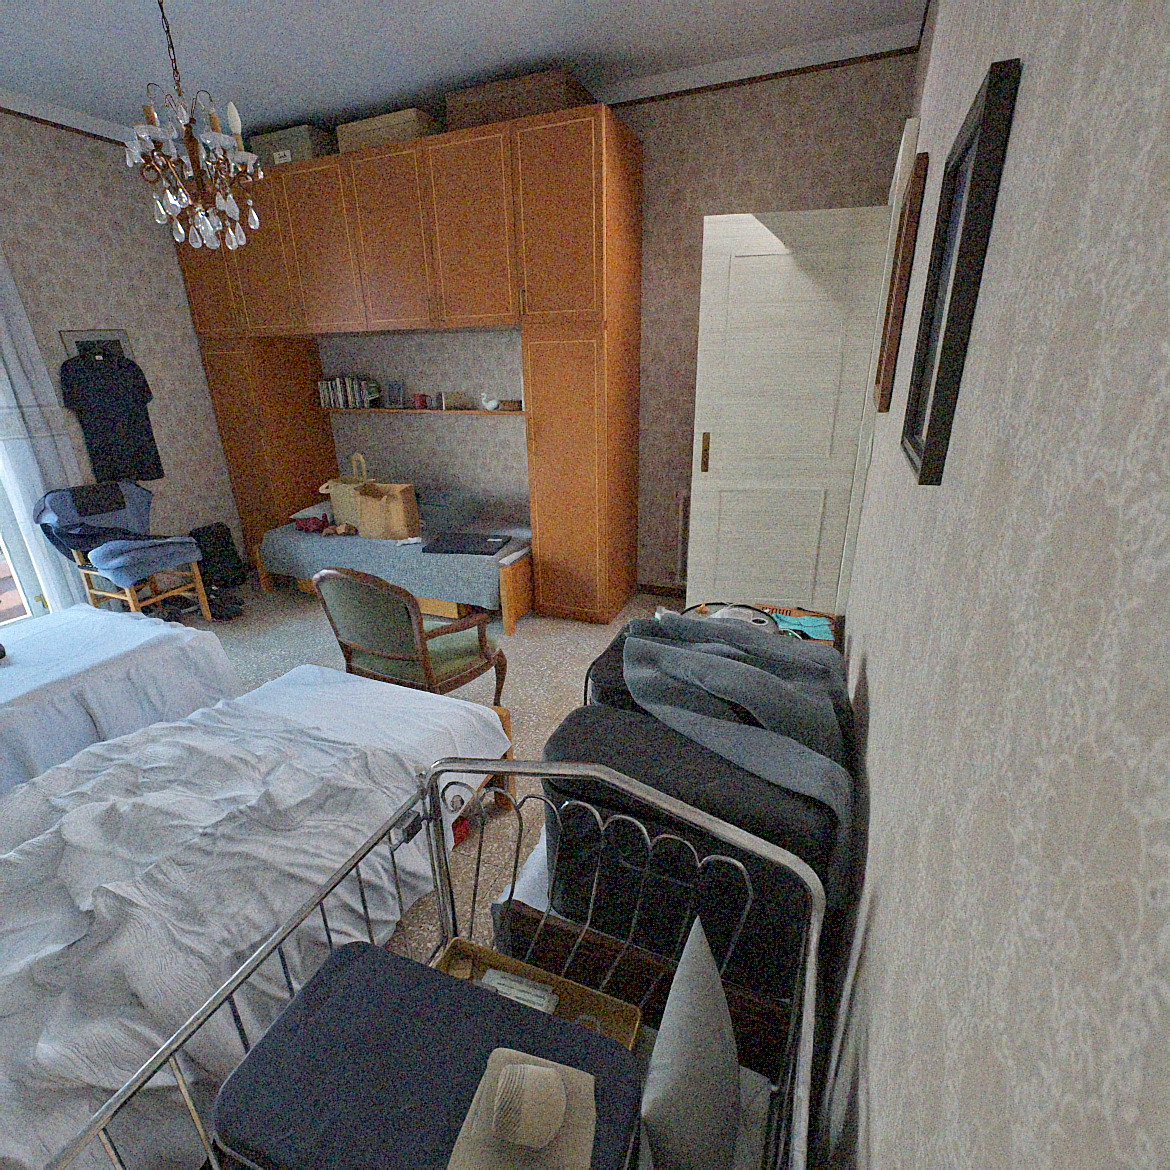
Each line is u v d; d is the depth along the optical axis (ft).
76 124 10.718
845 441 9.638
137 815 4.273
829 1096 2.958
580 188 8.962
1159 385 0.727
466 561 11.168
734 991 3.305
